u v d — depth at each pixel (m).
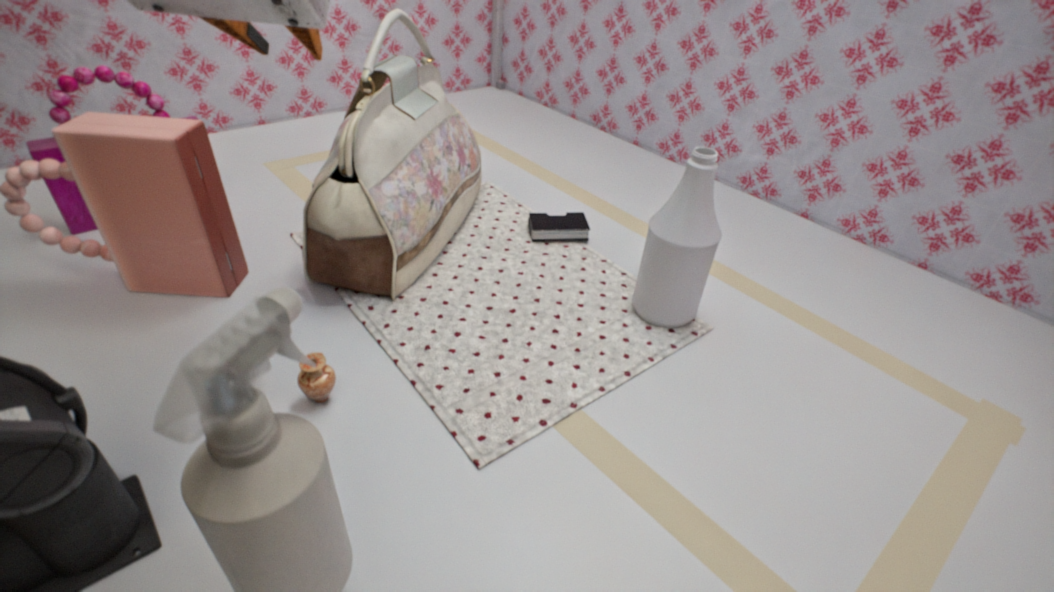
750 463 0.520
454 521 0.452
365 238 0.629
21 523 0.350
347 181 0.749
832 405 0.590
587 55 1.179
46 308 0.625
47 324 0.604
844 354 0.660
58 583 0.388
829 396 0.600
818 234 0.902
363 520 0.447
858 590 0.429
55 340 0.585
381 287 0.663
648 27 1.043
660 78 1.063
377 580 0.410
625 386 0.590
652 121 1.113
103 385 0.541
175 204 0.584
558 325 0.659
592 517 0.464
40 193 0.830
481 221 0.848
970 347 0.688
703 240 0.593
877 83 0.793
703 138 1.039
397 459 0.496
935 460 0.539
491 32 1.357
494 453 0.504
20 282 0.658
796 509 0.484
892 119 0.795
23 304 0.627
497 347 0.619
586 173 1.032
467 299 0.687
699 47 0.980
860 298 0.759
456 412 0.540
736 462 0.520
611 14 1.095
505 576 0.419
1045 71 0.658
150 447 0.488
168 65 0.960
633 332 0.658
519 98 1.369
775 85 0.903
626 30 1.082
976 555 0.461
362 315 0.648
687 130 1.059
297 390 0.553
